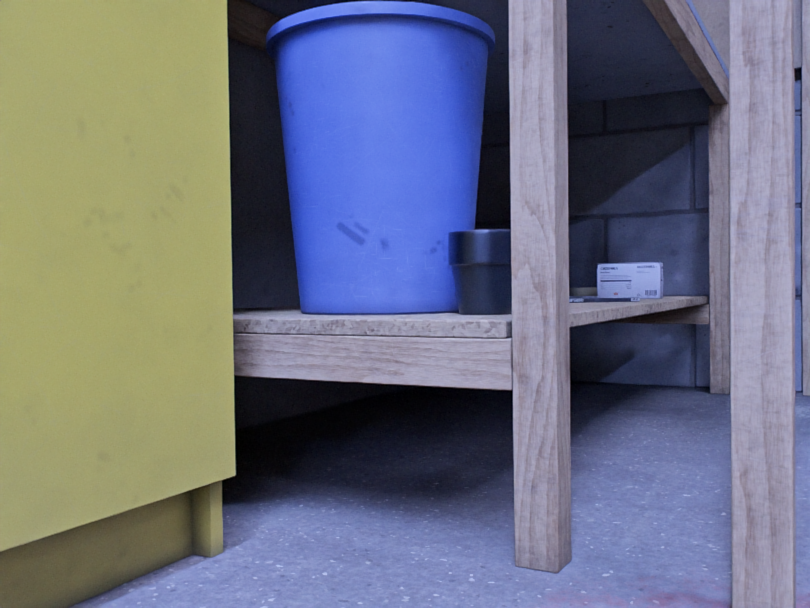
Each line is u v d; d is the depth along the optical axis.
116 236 0.675
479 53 0.994
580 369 2.213
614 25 1.509
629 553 0.804
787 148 0.604
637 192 2.127
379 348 0.837
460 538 0.858
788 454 0.609
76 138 0.640
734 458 0.627
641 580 0.730
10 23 0.590
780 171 0.606
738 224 0.621
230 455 0.801
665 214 2.098
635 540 0.844
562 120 0.761
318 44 0.937
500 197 2.312
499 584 0.725
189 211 0.751
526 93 0.751
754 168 0.615
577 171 2.202
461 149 0.977
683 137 2.067
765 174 0.611
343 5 0.911
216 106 0.784
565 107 0.770
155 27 0.715
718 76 1.759
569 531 0.779
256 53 1.533
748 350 0.620
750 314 0.619
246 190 1.506
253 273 1.523
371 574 0.755
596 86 1.973
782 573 0.613
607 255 2.173
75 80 0.640
